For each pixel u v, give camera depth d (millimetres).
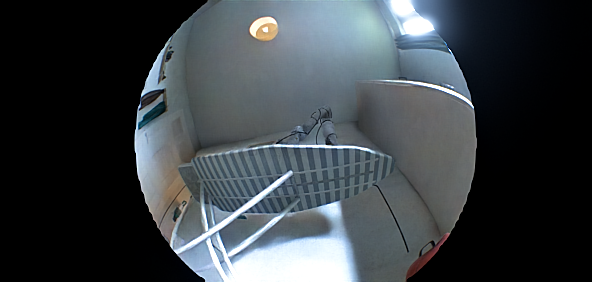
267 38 1337
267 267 394
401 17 856
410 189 642
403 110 679
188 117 1838
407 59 1346
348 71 1734
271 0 1187
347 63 1687
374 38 1482
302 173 548
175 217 956
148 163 639
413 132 614
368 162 536
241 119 2001
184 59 1403
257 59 1655
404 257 275
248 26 1406
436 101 367
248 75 1744
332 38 1539
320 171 550
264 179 567
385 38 1453
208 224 614
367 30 1433
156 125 878
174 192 1213
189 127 1866
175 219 933
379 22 1321
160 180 860
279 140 874
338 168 545
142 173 419
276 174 556
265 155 522
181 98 1597
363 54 1616
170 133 1216
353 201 708
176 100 1461
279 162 534
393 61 1611
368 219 570
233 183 583
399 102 703
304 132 1026
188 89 1732
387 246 387
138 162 341
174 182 1187
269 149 512
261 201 623
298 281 322
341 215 639
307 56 1660
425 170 515
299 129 960
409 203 555
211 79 1718
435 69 824
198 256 325
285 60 1679
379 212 586
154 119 910
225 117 1981
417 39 762
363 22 1371
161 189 828
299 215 689
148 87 518
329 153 519
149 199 422
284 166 541
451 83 601
